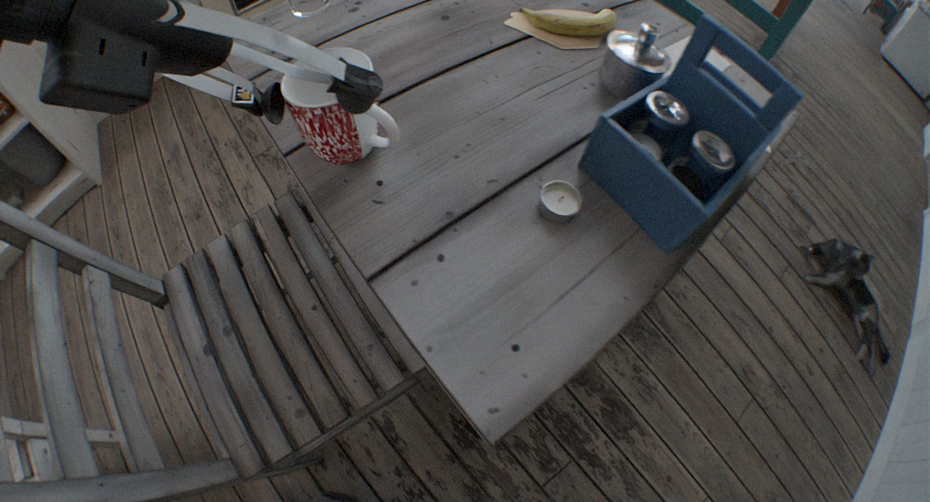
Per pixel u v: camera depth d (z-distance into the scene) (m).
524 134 0.394
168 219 1.206
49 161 1.092
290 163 0.374
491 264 0.330
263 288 0.629
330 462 0.913
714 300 1.124
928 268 1.129
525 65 0.445
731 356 1.043
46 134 0.924
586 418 0.977
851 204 1.346
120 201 1.239
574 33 0.458
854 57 2.143
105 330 0.411
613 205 0.359
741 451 0.916
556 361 0.297
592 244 0.341
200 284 0.629
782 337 1.067
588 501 0.881
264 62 0.209
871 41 2.514
